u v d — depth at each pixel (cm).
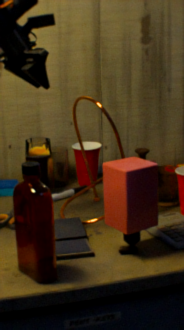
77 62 153.4
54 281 99.4
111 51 155.3
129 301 103.6
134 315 104.8
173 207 134.8
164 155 168.2
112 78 157.4
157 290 117.2
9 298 94.1
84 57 153.6
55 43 150.3
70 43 151.5
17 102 151.7
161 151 167.6
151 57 159.0
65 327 101.2
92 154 149.3
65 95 154.9
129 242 109.0
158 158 167.9
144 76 159.9
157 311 106.0
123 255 109.4
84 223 123.8
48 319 99.8
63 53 151.7
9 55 110.7
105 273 102.1
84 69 154.5
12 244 115.8
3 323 97.5
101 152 162.3
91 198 143.0
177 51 160.7
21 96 151.5
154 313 106.0
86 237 118.7
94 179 152.6
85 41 152.5
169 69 161.5
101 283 98.6
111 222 108.5
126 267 104.2
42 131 155.8
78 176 152.9
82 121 158.3
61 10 148.4
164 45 159.1
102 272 102.5
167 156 168.6
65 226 119.0
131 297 104.9
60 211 131.1
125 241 109.5
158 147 166.9
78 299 97.9
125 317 104.3
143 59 158.5
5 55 118.5
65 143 158.6
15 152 155.2
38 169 96.0
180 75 162.9
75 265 105.7
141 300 104.3
